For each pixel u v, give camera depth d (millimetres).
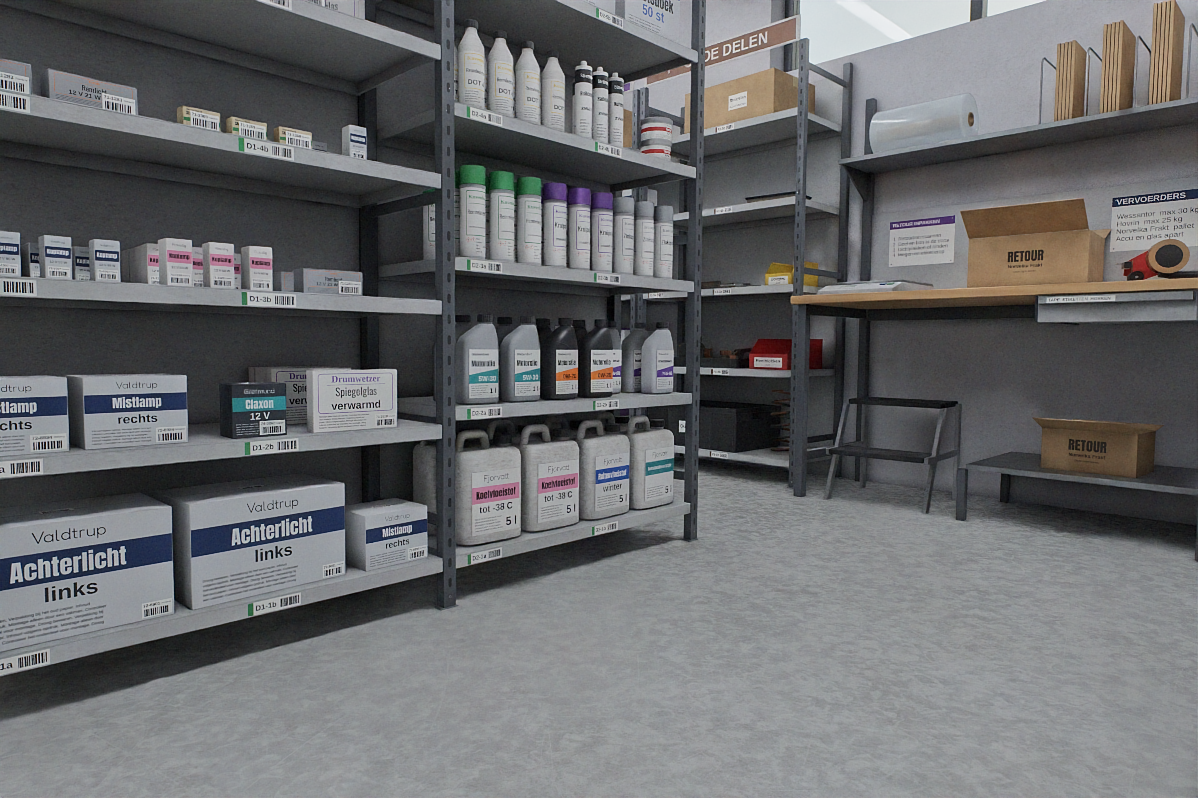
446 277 1862
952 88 3471
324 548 1713
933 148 3257
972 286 2977
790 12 4174
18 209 1591
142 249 1553
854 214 3819
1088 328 3135
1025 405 3310
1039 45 3220
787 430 3894
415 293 2264
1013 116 3300
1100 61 3071
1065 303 2634
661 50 2487
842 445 3447
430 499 2104
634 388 2560
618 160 2425
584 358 2278
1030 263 2841
